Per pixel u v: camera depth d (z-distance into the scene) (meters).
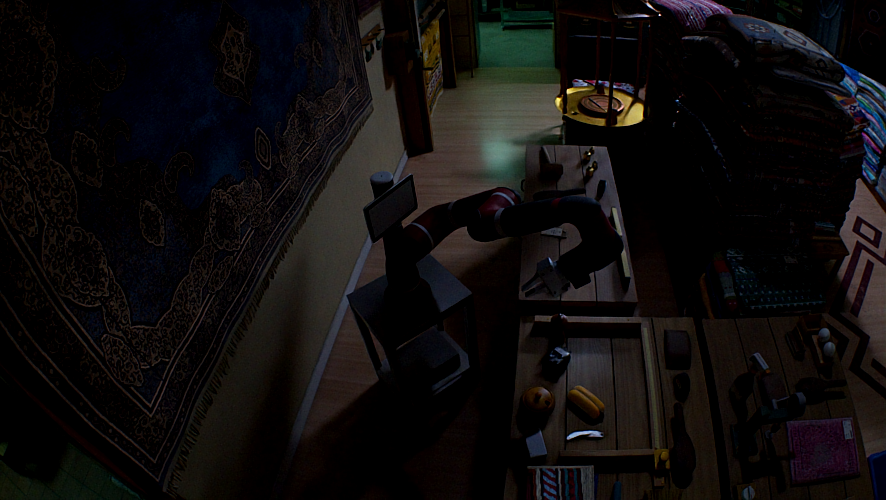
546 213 1.244
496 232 1.409
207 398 1.549
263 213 1.951
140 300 1.192
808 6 4.266
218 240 1.602
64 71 0.808
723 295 1.811
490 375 2.496
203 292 1.518
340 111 2.679
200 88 1.416
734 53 1.780
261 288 1.885
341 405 2.418
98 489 1.889
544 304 1.758
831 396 1.238
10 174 0.674
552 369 1.516
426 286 2.057
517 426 1.401
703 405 1.343
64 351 0.855
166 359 1.293
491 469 2.069
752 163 1.825
